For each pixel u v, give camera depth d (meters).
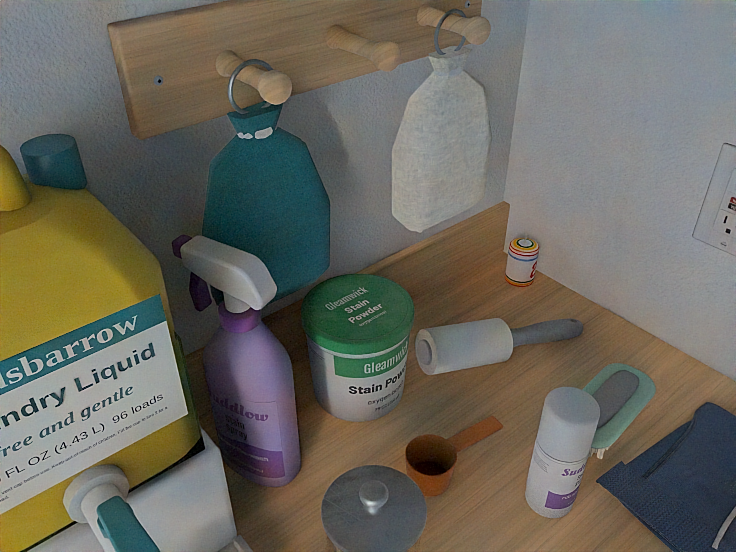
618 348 0.815
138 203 0.581
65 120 0.509
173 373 0.458
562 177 0.856
